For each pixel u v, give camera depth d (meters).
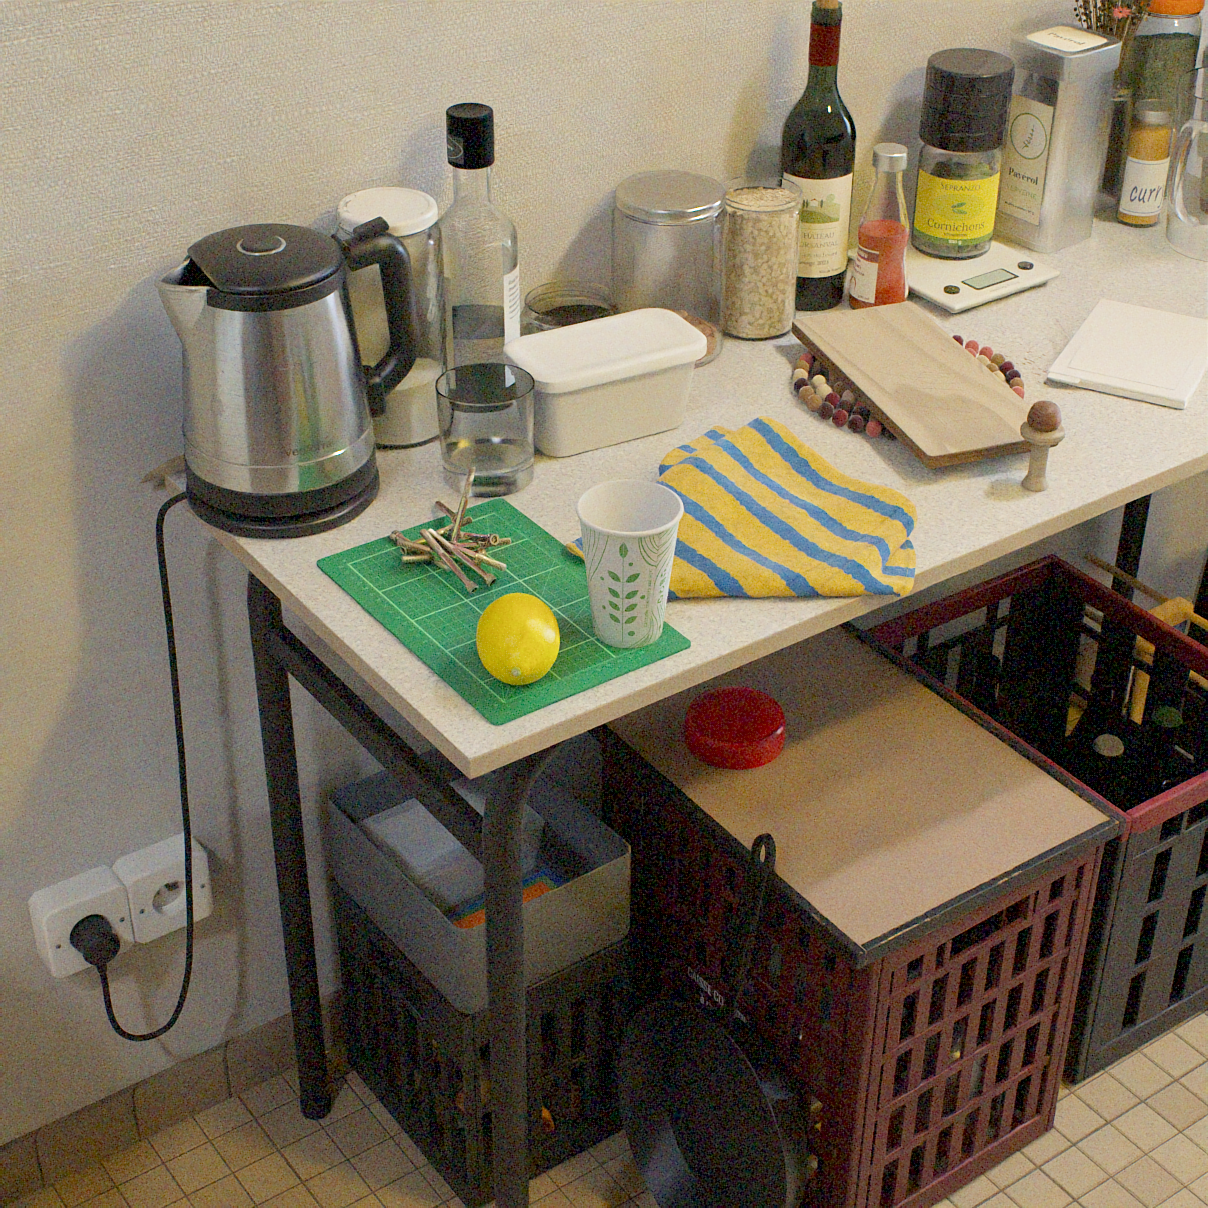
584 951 1.966
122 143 1.621
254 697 1.963
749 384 1.921
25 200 1.595
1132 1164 2.116
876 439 1.833
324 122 1.720
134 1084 2.105
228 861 2.041
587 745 2.280
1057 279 2.124
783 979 1.915
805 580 1.605
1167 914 2.146
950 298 2.043
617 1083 2.101
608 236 1.960
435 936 1.895
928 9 2.071
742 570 1.608
